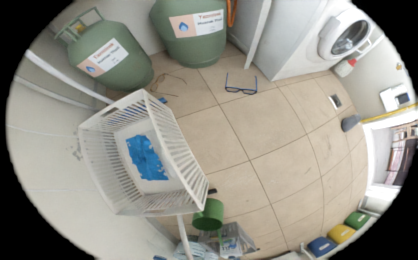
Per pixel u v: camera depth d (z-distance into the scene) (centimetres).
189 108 55.1
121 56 31.2
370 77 26.3
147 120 54.3
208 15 23.8
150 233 29.1
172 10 19.4
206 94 56.3
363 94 39.0
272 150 49.2
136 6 21.7
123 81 43.0
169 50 44.6
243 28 42.3
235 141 50.9
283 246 28.7
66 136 22.8
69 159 22.5
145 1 20.5
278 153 48.7
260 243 33.5
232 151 50.0
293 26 20.4
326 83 56.0
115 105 31.9
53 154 15.9
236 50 62.9
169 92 57.5
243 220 41.0
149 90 58.5
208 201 41.7
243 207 43.3
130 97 32.0
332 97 53.6
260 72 58.3
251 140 50.7
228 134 51.7
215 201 42.4
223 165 48.8
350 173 40.9
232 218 41.8
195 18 24.1
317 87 55.4
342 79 52.6
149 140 51.4
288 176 45.8
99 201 23.6
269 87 56.0
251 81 57.1
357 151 43.9
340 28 9.4
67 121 27.5
